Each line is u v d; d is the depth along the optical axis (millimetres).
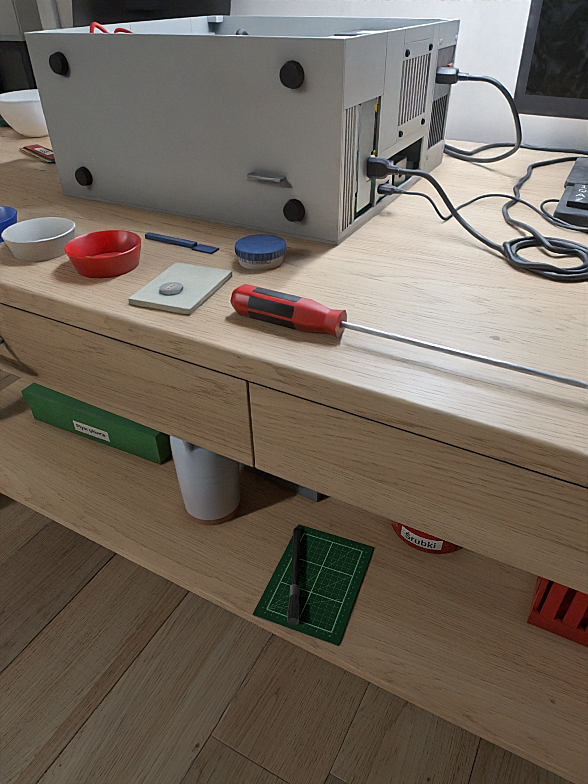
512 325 443
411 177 737
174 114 588
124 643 1008
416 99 666
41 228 597
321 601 826
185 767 845
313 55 489
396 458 449
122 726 893
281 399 477
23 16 1989
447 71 707
